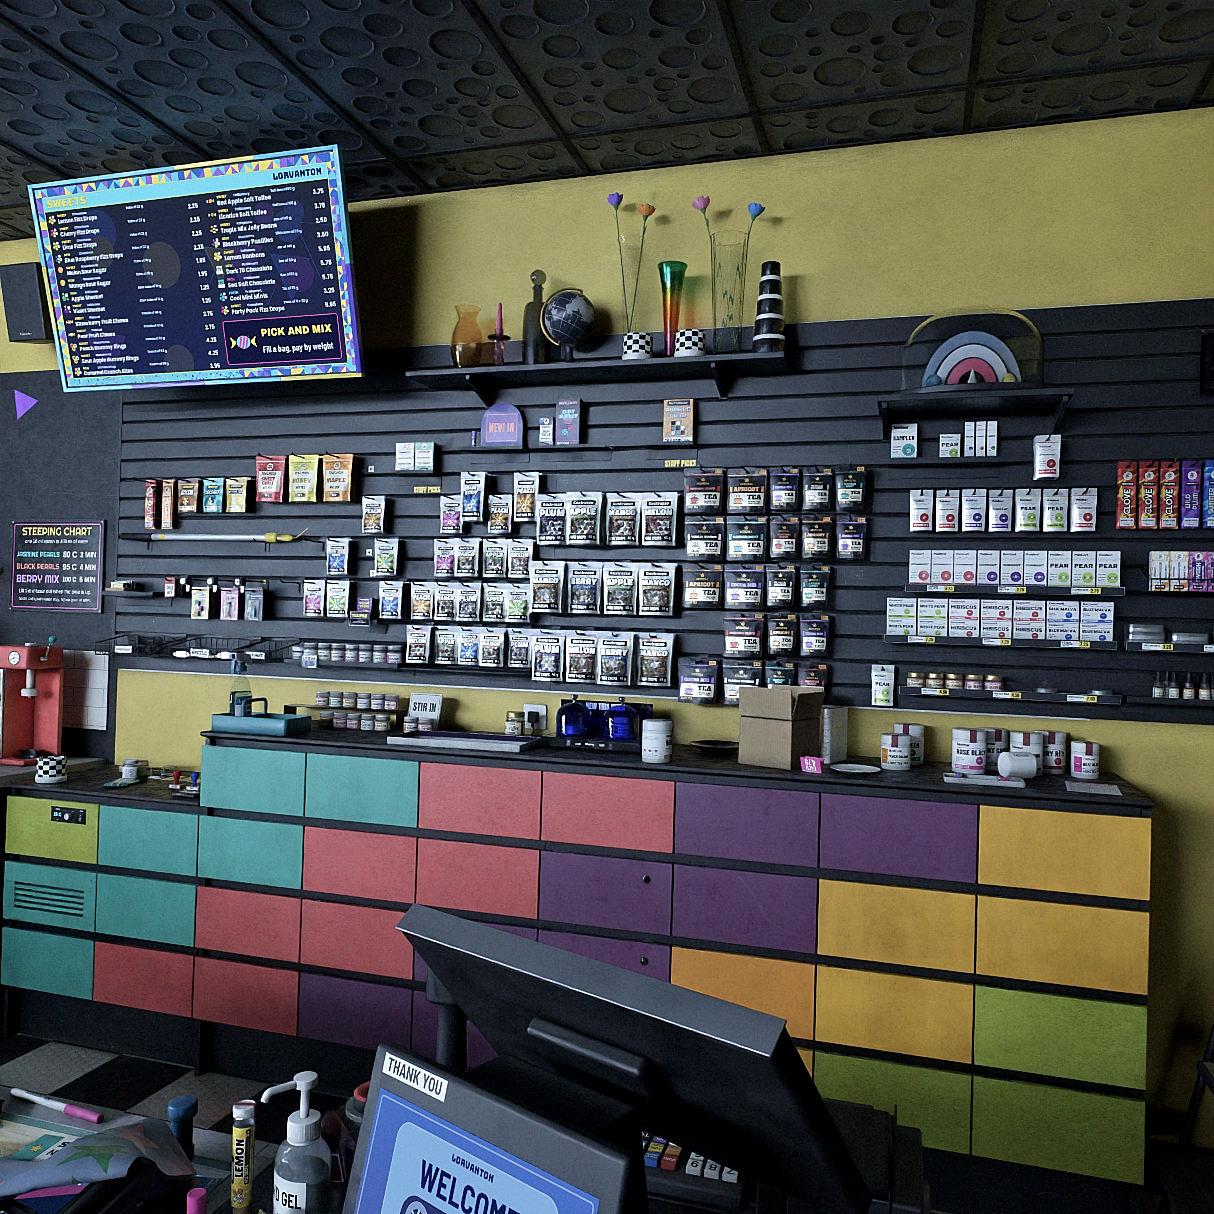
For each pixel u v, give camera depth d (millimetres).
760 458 3162
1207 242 2817
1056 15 2435
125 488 3901
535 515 3330
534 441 3393
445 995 1094
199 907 3200
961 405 2855
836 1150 697
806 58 2649
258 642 3663
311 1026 3069
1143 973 2392
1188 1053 2791
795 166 3167
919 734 2902
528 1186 646
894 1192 840
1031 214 2957
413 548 3521
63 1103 1135
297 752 3105
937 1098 2525
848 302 3110
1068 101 2834
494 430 3400
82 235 3441
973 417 2975
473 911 2963
